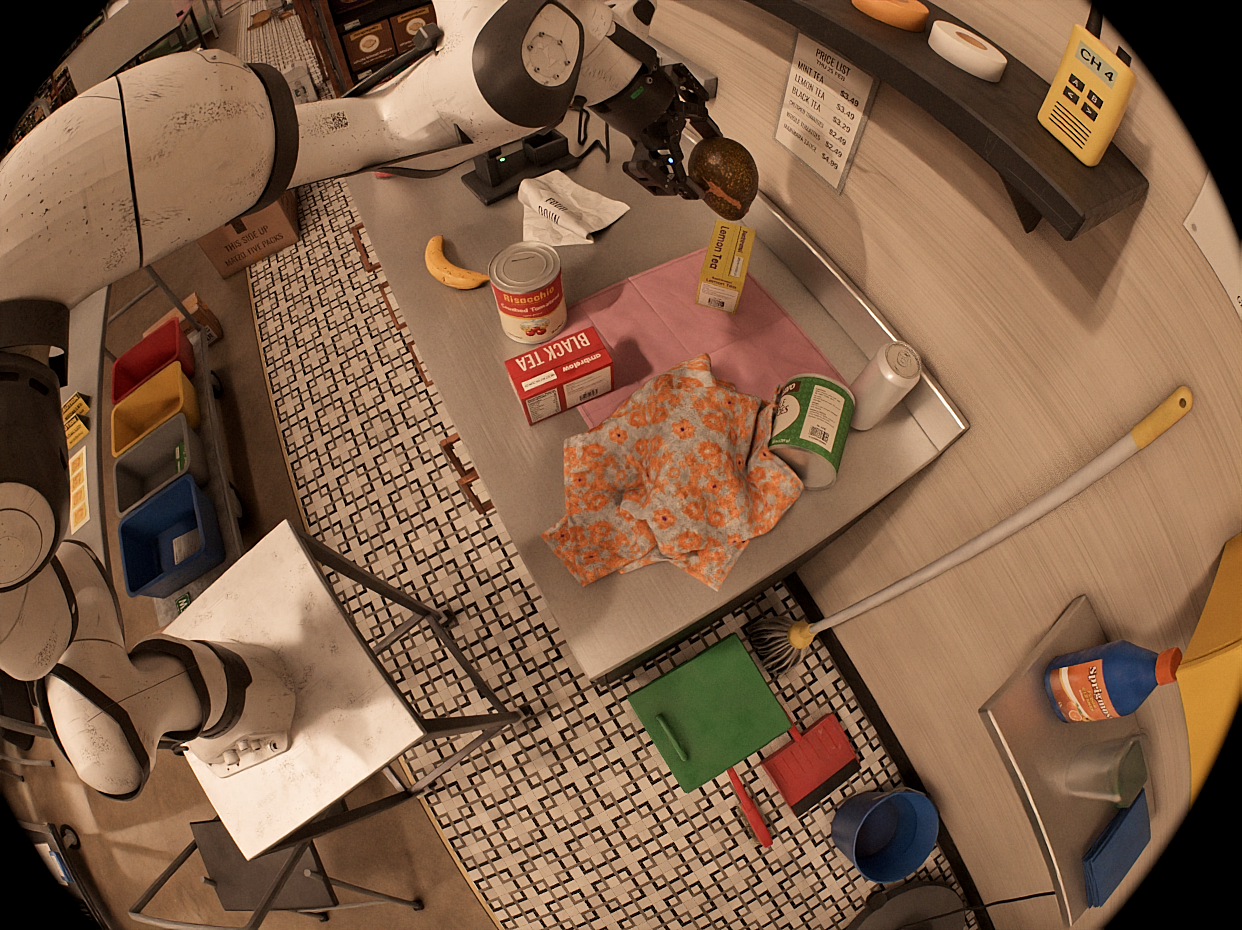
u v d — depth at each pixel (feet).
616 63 1.192
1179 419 1.104
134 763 0.999
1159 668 1.082
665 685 3.642
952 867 3.927
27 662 0.698
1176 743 1.245
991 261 1.737
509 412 2.603
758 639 4.966
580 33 1.005
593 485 2.416
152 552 4.622
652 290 2.870
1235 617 0.665
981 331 1.966
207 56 0.509
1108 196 0.768
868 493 2.417
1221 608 0.786
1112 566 1.661
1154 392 1.226
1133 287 1.154
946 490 2.634
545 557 2.337
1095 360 1.456
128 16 6.512
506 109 0.988
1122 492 1.518
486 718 3.345
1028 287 1.624
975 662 2.883
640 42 1.181
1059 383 1.674
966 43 0.878
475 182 3.193
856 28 0.971
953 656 3.101
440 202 3.211
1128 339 1.267
